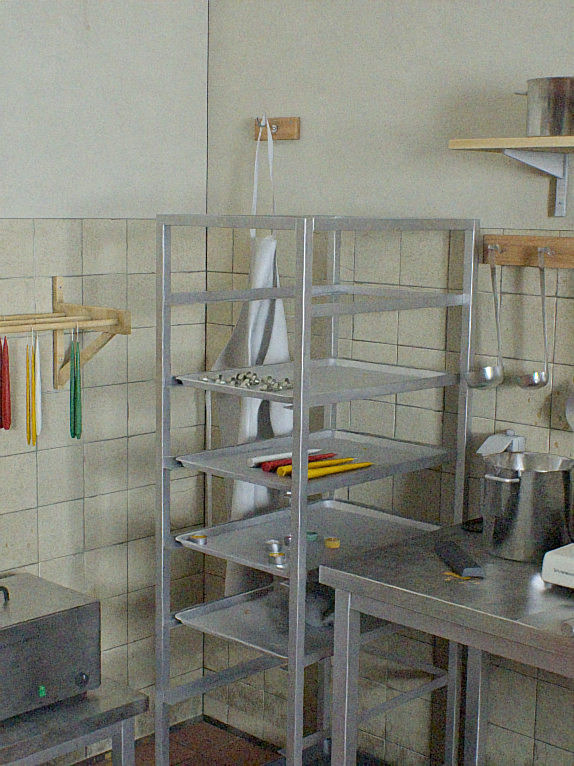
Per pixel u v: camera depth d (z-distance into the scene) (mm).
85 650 2895
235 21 3420
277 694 3562
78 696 2927
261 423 3426
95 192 3276
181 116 3463
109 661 3501
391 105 3072
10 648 2737
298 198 3320
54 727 2753
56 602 2890
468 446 2956
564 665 2208
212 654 3745
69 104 3183
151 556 3572
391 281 3124
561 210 2745
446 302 2865
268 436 3442
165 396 2807
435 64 2967
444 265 3004
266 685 3591
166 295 2771
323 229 2487
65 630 2844
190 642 3728
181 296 2804
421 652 3173
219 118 3501
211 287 3590
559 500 2593
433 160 2999
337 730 2610
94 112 3244
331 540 2866
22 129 3089
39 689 2804
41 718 2799
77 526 3360
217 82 3493
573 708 2870
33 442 2873
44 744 2727
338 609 2574
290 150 3323
